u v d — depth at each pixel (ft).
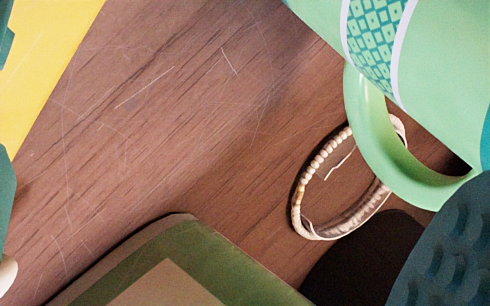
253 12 1.334
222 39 1.326
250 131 1.464
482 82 1.068
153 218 1.434
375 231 1.777
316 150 1.592
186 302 1.341
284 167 1.563
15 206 1.255
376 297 1.715
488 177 0.301
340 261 1.758
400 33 1.132
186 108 1.354
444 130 1.148
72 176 1.290
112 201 1.362
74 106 1.228
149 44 1.250
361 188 1.735
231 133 1.440
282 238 1.666
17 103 1.016
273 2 1.348
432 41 1.103
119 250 1.406
